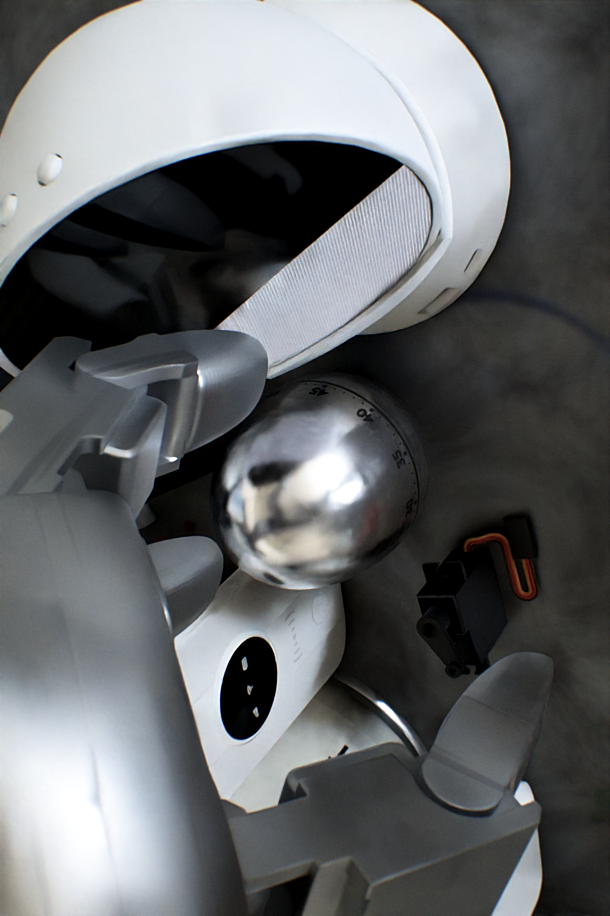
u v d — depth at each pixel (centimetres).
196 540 26.6
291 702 35.0
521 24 26.9
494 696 19.3
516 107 27.9
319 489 28.4
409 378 33.1
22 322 23.0
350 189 22.4
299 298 26.4
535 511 33.0
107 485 18.6
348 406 29.9
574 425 31.1
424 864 15.3
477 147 27.4
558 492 32.3
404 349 32.7
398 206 23.8
